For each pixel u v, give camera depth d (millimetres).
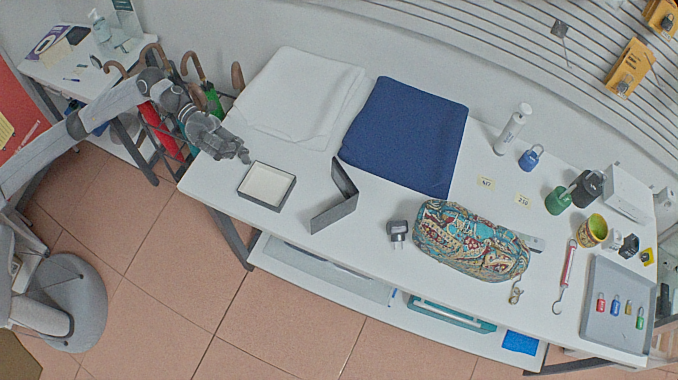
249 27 1165
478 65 917
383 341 1543
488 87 964
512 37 756
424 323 1412
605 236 797
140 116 1393
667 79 537
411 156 977
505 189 952
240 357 1487
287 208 910
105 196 1851
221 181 942
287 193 902
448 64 967
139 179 1911
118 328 1500
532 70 804
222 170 958
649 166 807
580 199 897
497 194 944
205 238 1758
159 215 1808
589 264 840
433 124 1027
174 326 1535
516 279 826
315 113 1033
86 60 1292
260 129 1018
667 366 1293
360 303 1453
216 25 1212
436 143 987
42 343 1387
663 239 944
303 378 1454
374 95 1034
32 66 1320
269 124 1024
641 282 789
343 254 857
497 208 923
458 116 1011
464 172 975
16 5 1131
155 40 1357
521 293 803
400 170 961
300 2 992
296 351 1514
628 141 801
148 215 1806
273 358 1494
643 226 899
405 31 937
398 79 1108
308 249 873
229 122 1037
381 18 901
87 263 1567
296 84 1088
